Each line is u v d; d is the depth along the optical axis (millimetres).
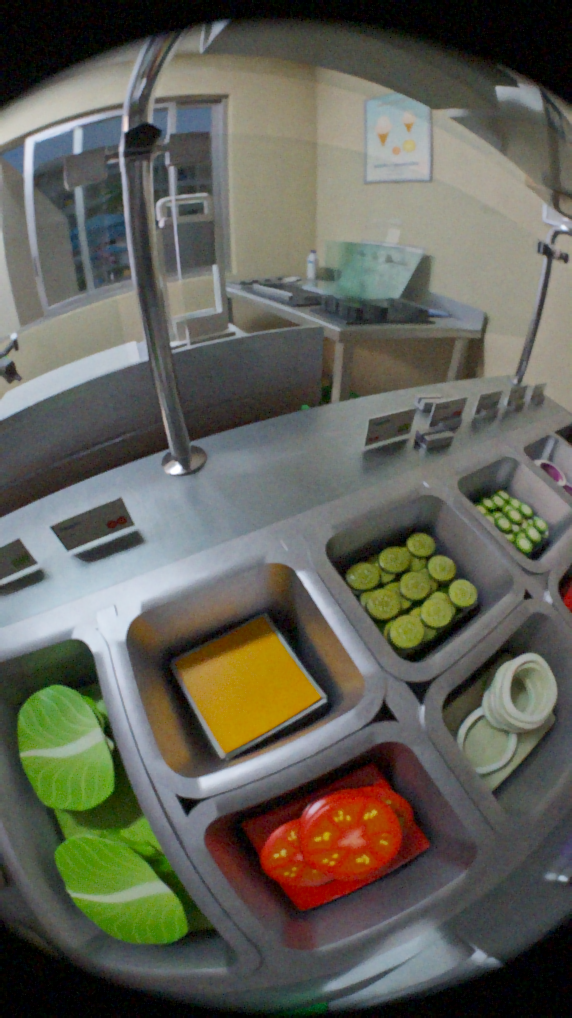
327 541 282
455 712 224
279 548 285
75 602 242
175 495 335
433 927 57
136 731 171
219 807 140
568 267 518
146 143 96
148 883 99
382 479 351
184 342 669
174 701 244
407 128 560
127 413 401
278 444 394
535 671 206
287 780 155
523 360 556
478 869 88
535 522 338
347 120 719
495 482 402
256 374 457
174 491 339
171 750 179
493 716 197
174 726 211
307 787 218
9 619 225
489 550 276
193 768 179
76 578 262
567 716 188
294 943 63
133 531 302
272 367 461
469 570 304
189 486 344
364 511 306
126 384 372
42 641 207
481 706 224
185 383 415
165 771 154
